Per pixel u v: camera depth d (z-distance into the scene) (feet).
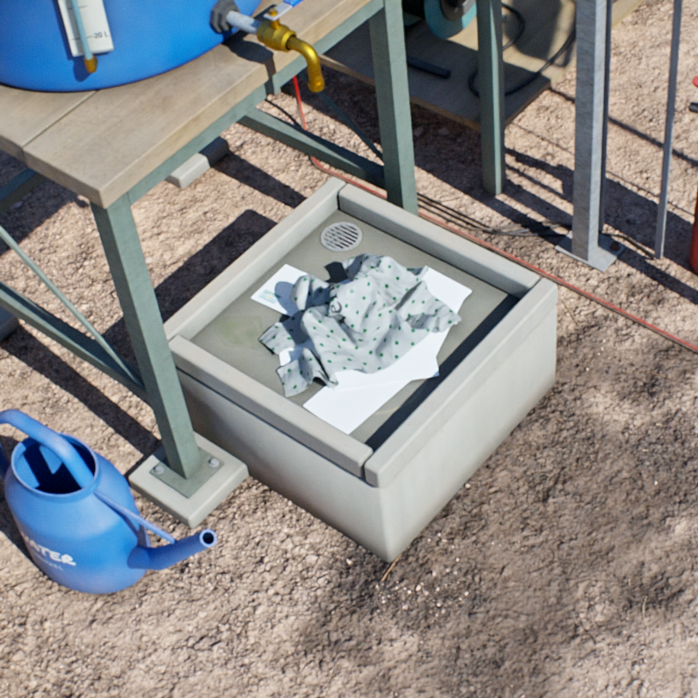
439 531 7.469
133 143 6.240
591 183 8.188
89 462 7.448
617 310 8.381
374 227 8.113
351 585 7.289
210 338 7.646
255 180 9.471
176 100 6.420
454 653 6.967
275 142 9.719
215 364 7.320
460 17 9.111
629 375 8.063
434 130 9.658
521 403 7.807
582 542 7.338
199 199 9.394
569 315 8.413
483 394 7.331
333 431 6.958
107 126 6.341
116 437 8.090
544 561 7.282
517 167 9.332
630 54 10.061
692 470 7.577
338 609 7.200
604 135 8.150
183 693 6.941
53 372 8.465
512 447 7.797
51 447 6.778
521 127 9.604
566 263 8.703
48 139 6.321
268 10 6.840
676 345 8.181
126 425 8.143
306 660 7.014
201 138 6.509
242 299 7.821
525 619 7.060
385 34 7.344
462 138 9.576
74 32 6.188
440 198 9.192
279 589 7.312
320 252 8.014
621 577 7.170
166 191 9.480
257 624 7.180
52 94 6.549
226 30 6.582
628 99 9.718
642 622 6.980
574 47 9.260
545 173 9.270
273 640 7.108
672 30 7.271
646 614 7.008
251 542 7.526
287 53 6.669
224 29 6.522
